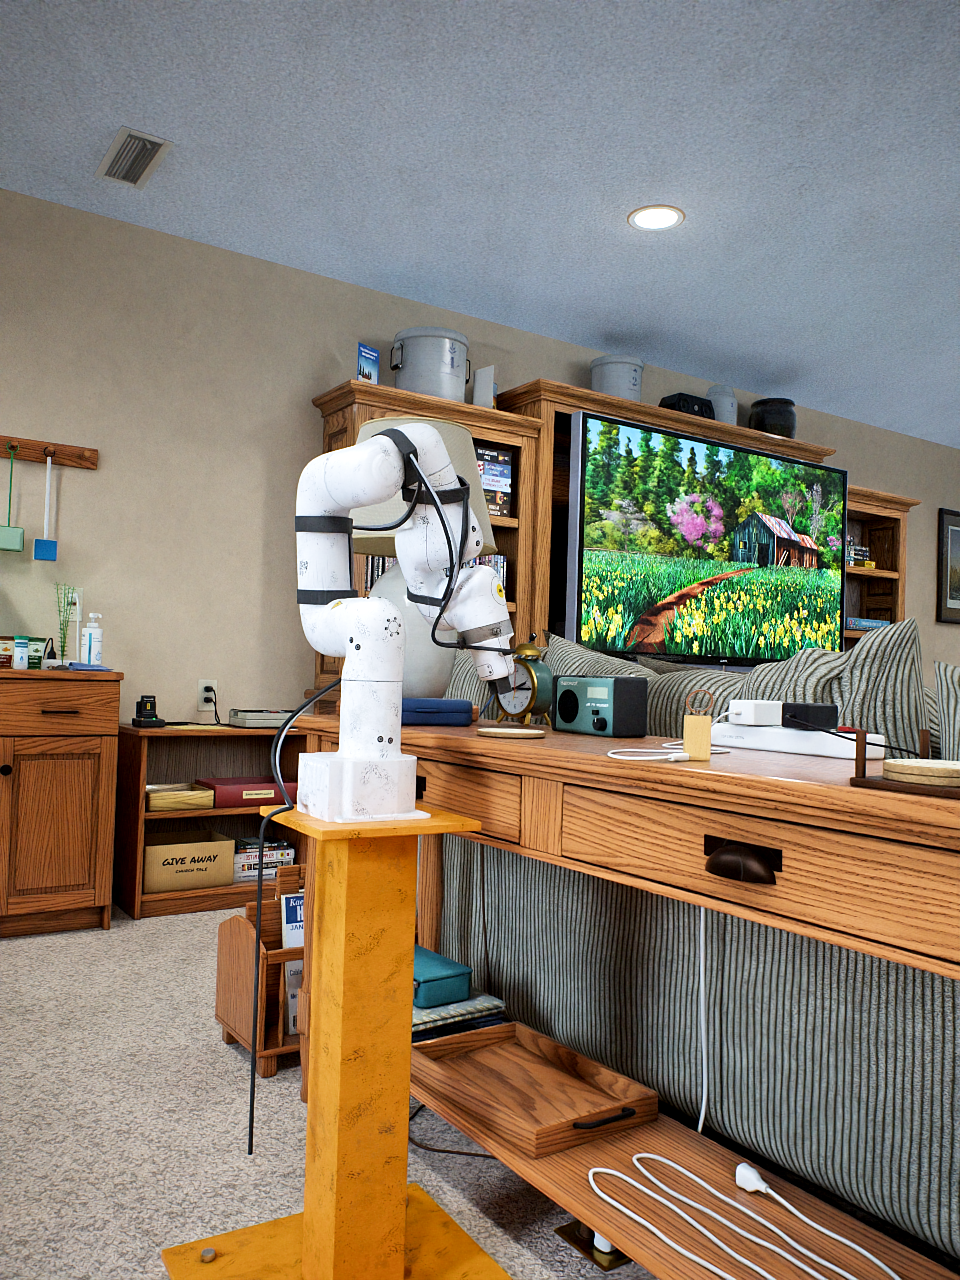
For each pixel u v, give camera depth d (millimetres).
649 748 1265
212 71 2528
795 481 4624
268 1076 1938
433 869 1972
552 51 2404
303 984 1844
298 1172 1578
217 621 3582
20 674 2811
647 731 1740
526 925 1914
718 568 4333
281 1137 1694
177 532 3502
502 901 1981
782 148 2807
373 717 1249
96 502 3349
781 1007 1406
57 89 2629
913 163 2866
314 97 2629
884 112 2616
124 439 3401
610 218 3268
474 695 2222
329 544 1352
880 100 2563
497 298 3995
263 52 2443
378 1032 1236
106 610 3366
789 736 1258
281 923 2070
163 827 3438
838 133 2722
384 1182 1239
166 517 3481
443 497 1318
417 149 2874
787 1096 1393
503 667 1381
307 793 1258
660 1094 1615
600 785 1180
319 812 1224
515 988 1939
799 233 3334
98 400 3354
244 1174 1567
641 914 1653
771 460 4530
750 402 5176
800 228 3297
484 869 2037
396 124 2746
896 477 5890
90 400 3340
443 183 3069
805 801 896
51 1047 2056
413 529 1361
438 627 1420
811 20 2262
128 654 3407
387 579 1809
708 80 2500
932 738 1629
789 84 2506
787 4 2211
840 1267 1080
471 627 1379
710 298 3925
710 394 4775
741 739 1323
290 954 1954
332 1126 1220
